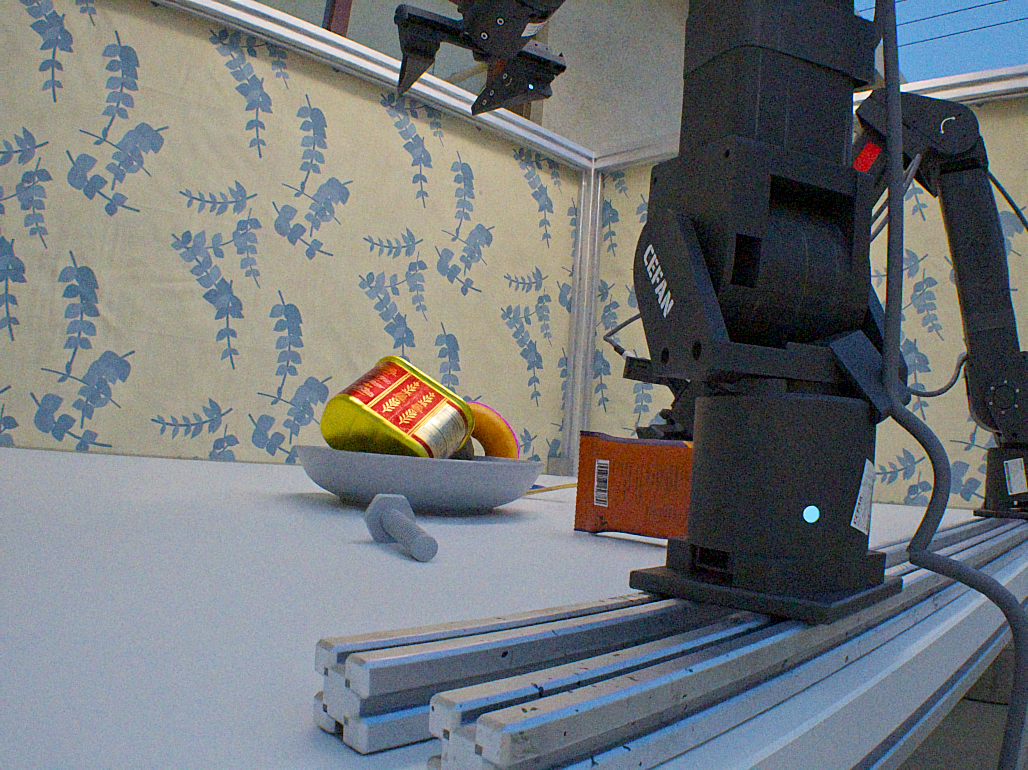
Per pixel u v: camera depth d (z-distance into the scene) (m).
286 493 0.685
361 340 1.238
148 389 0.984
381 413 0.585
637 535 0.529
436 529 0.524
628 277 1.554
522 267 1.503
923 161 0.667
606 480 0.541
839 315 0.248
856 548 0.218
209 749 0.133
